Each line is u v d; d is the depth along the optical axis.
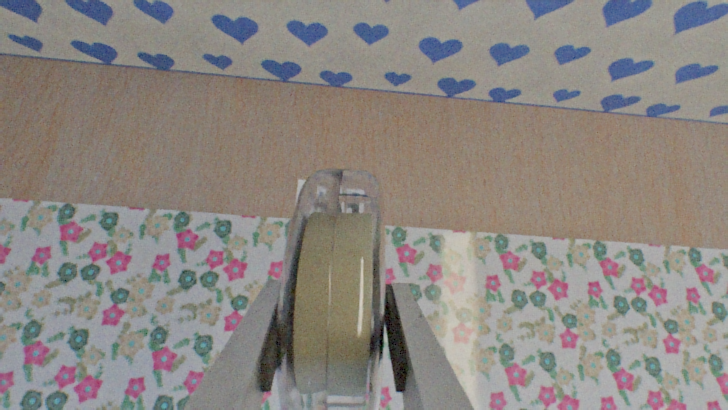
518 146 0.487
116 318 0.387
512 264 0.440
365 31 0.387
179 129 0.453
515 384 0.403
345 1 0.351
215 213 0.426
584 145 0.496
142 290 0.397
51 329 0.379
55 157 0.431
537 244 0.449
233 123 0.462
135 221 0.416
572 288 0.438
